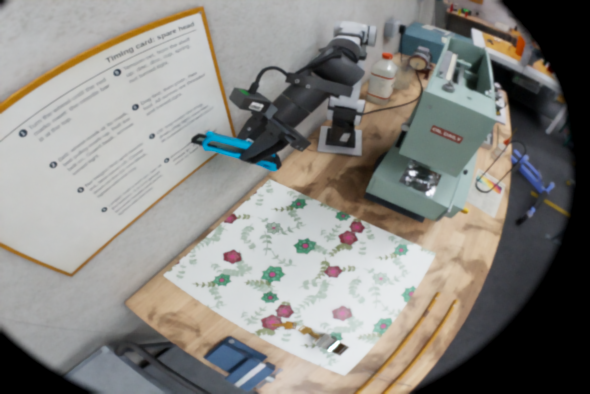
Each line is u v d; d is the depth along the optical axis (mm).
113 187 368
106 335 550
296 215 681
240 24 391
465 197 491
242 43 423
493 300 975
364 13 727
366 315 476
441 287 485
